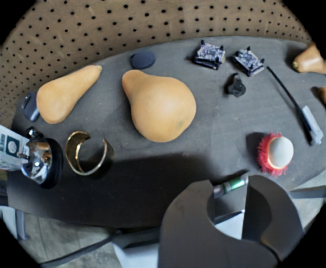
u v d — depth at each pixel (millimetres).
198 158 183
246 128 184
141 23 212
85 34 208
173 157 189
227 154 179
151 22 213
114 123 217
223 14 198
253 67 188
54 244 975
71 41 212
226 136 186
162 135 153
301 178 145
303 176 145
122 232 924
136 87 168
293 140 165
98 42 232
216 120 194
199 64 227
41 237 1008
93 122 224
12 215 861
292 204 56
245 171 168
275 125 177
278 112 181
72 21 176
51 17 152
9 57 177
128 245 703
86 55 252
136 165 193
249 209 96
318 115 164
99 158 204
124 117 217
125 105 223
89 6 160
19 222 975
